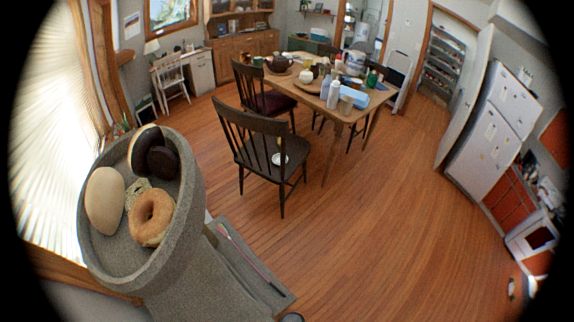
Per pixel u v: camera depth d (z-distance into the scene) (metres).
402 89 2.156
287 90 1.126
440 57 2.663
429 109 2.913
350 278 0.996
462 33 1.637
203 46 2.301
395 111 2.423
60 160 0.145
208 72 2.362
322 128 2.084
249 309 0.319
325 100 1.047
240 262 0.621
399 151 1.905
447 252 1.003
